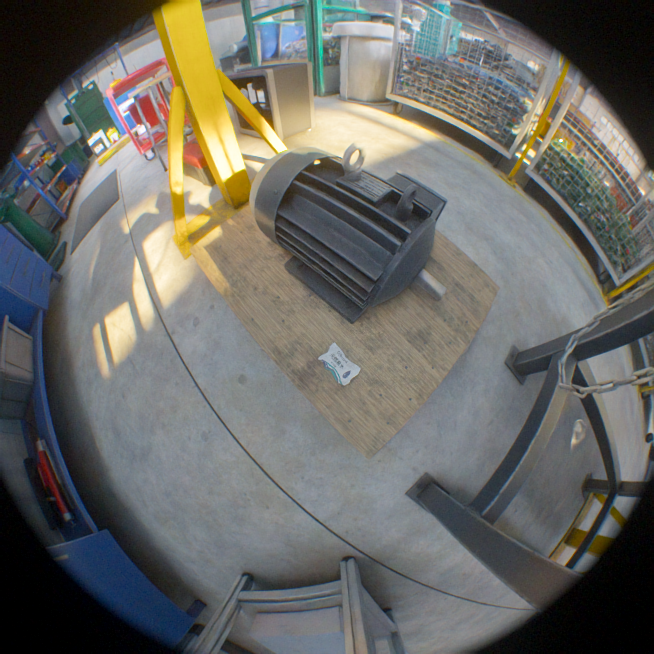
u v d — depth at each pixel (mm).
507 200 815
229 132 468
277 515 439
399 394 412
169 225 769
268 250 523
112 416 509
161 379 560
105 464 440
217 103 355
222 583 319
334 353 438
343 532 420
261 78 690
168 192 865
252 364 575
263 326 462
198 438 507
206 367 573
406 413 399
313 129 1004
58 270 795
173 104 281
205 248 537
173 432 509
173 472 466
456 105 767
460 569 319
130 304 649
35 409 302
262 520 432
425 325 454
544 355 401
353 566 332
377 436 387
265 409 537
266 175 328
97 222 890
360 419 399
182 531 392
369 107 1187
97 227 866
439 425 511
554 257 701
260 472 482
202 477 469
